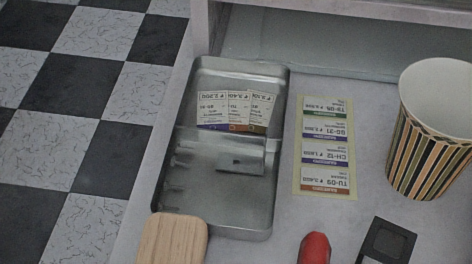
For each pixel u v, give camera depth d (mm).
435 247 431
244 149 490
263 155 445
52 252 1188
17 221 1238
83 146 1392
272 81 551
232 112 516
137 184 463
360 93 547
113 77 1568
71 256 1183
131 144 1402
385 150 498
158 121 512
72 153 1375
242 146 489
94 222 1242
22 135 1410
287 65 559
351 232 438
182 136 490
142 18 1758
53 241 1206
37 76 1560
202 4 512
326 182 469
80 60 1612
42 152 1374
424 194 449
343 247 429
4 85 1531
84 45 1659
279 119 516
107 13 1770
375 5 487
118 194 1296
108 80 1559
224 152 482
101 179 1324
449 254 428
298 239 432
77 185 1310
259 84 548
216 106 520
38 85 1535
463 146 382
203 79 550
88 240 1211
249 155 481
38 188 1300
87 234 1221
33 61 1602
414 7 483
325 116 522
